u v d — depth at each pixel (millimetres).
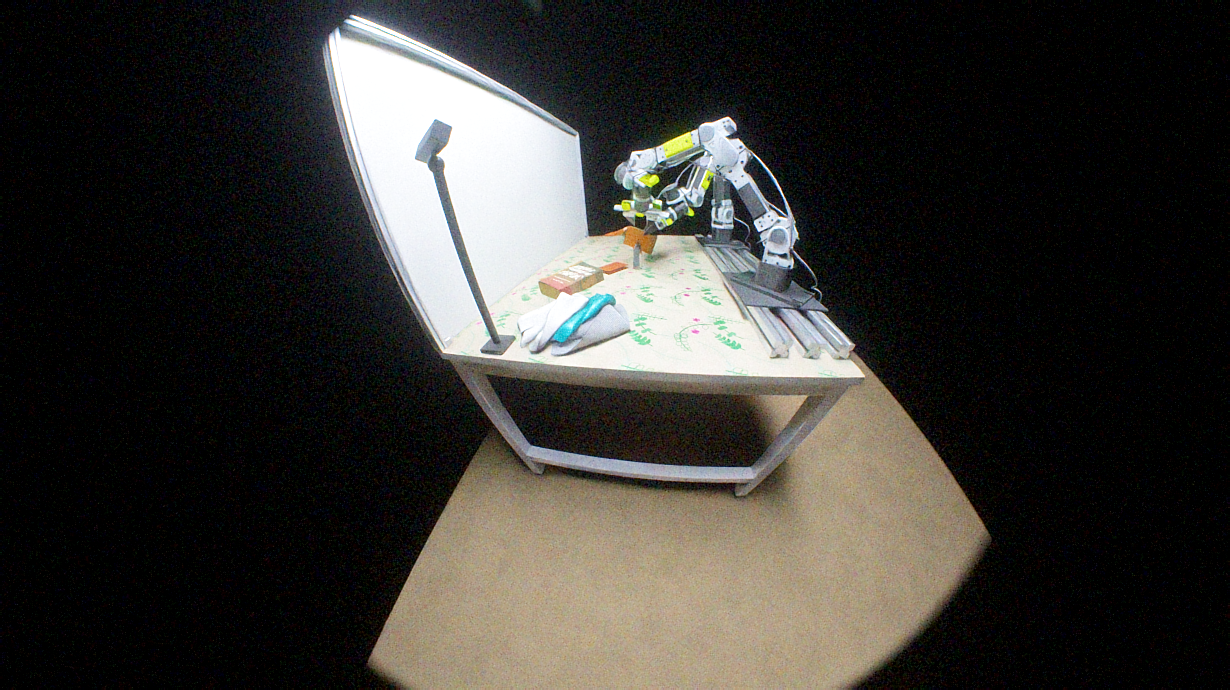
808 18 690
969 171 449
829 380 338
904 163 804
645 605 492
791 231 424
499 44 698
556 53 1093
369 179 237
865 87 852
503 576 546
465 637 367
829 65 849
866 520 563
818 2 596
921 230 799
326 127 260
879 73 719
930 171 655
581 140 1494
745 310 518
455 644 343
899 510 542
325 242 344
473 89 397
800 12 680
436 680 242
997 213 375
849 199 1354
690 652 369
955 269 628
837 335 370
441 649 320
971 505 410
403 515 533
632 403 1212
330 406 374
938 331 744
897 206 934
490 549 616
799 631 353
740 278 582
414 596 427
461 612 426
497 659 335
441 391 778
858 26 606
